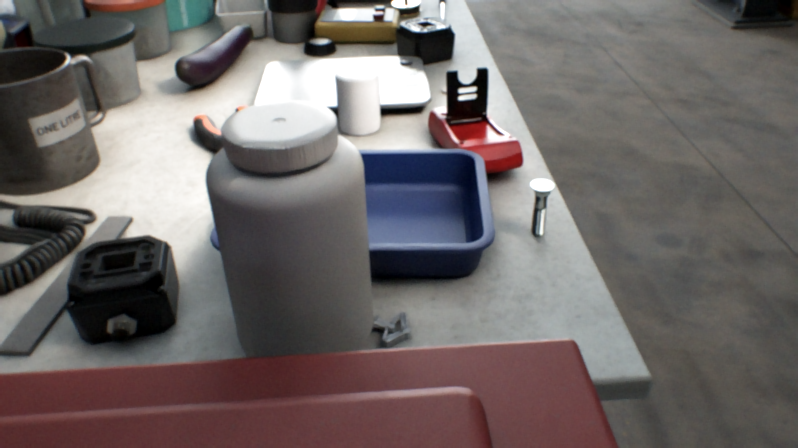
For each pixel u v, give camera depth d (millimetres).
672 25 3683
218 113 845
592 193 2210
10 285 546
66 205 665
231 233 400
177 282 548
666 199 2171
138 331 500
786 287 1790
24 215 622
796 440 1380
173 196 676
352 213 411
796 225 2034
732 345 1611
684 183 2254
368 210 641
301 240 394
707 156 2411
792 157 2394
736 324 1672
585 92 2921
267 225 386
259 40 1084
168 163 735
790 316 1694
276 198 380
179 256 590
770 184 2240
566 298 534
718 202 2150
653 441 1382
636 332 1653
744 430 1402
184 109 857
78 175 702
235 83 929
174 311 515
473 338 497
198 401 326
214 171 402
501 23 3769
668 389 1498
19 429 284
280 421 285
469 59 995
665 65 3177
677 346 1611
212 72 902
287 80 887
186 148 765
